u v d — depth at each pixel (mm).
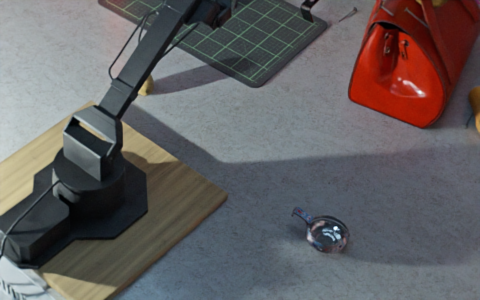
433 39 1742
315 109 1832
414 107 1801
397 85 1813
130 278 1480
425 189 1704
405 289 1534
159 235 1545
